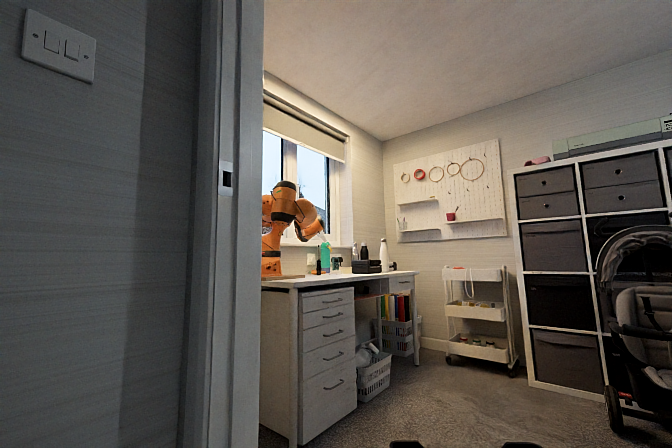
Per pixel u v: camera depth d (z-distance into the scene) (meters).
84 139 0.515
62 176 0.488
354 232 2.683
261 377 1.510
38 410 0.445
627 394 1.503
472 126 2.669
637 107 2.006
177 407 0.589
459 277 2.264
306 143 2.377
